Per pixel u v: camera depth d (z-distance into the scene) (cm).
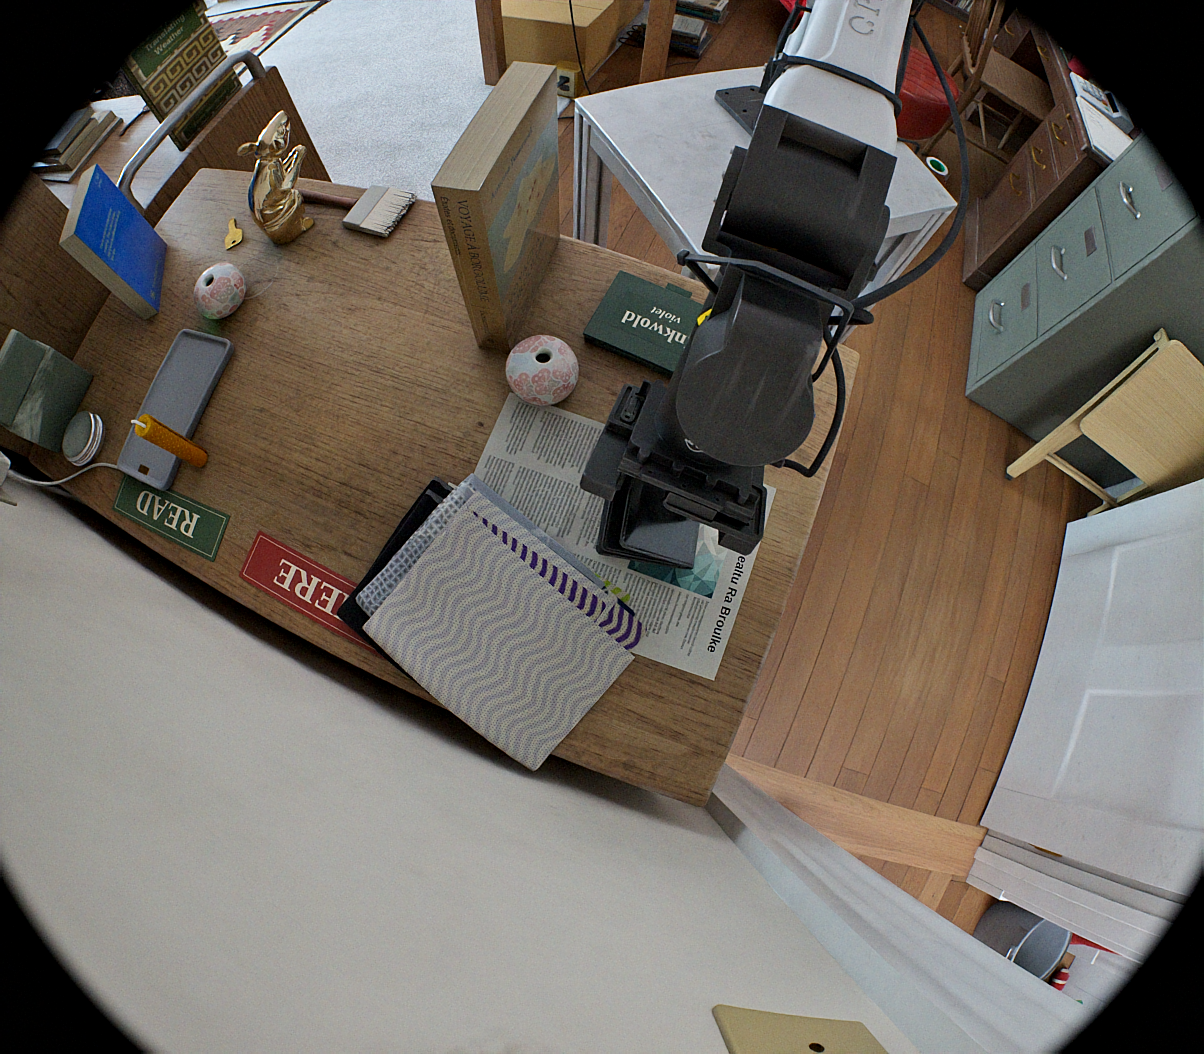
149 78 44.5
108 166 60.5
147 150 46.9
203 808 16.8
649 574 48.3
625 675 47.0
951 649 135.2
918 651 134.8
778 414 23.6
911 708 132.5
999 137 169.9
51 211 37.2
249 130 62.1
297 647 53.6
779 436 24.3
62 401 45.5
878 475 141.6
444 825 27.7
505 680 44.5
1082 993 104.6
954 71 144.3
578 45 143.0
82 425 45.7
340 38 165.4
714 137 57.6
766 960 23.1
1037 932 112.4
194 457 46.0
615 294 50.5
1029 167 115.8
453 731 50.5
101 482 47.4
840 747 130.4
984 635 136.2
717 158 57.0
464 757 43.2
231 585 46.6
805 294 23.8
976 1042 12.7
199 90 48.3
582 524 48.7
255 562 46.9
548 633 45.3
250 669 37.7
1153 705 85.7
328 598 46.8
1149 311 79.4
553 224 48.9
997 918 116.3
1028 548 140.8
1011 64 125.1
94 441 46.2
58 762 12.9
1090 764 98.4
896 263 71.9
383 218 51.9
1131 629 102.0
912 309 150.9
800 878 33.4
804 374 22.0
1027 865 105.2
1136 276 74.7
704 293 52.8
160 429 40.0
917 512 140.6
